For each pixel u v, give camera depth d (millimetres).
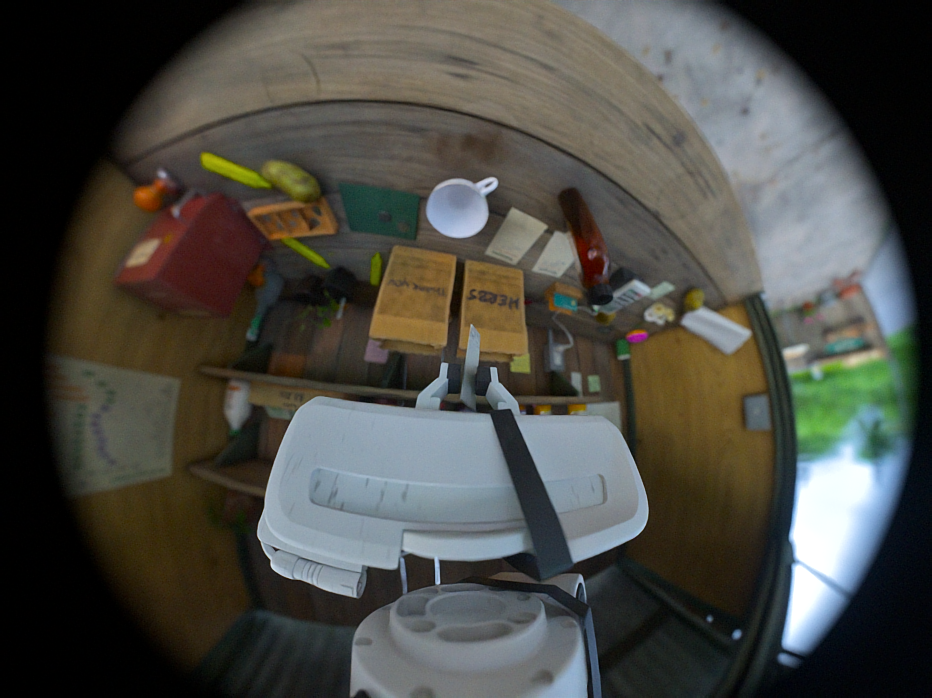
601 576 598
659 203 194
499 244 355
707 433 441
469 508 64
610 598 456
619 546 647
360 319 581
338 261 375
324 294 407
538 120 128
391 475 66
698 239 226
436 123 136
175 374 166
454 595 53
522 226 305
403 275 344
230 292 206
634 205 215
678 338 599
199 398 231
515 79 85
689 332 549
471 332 179
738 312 355
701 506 381
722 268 264
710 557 267
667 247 275
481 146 168
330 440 69
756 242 548
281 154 117
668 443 591
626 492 68
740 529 223
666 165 133
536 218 285
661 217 217
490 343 377
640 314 571
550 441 89
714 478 373
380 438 76
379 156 168
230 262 188
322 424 73
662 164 134
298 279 413
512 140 158
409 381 585
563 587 60
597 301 209
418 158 181
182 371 184
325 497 53
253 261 243
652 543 501
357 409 83
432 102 110
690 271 315
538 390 707
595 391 792
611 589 506
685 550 362
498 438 83
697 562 298
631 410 812
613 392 830
